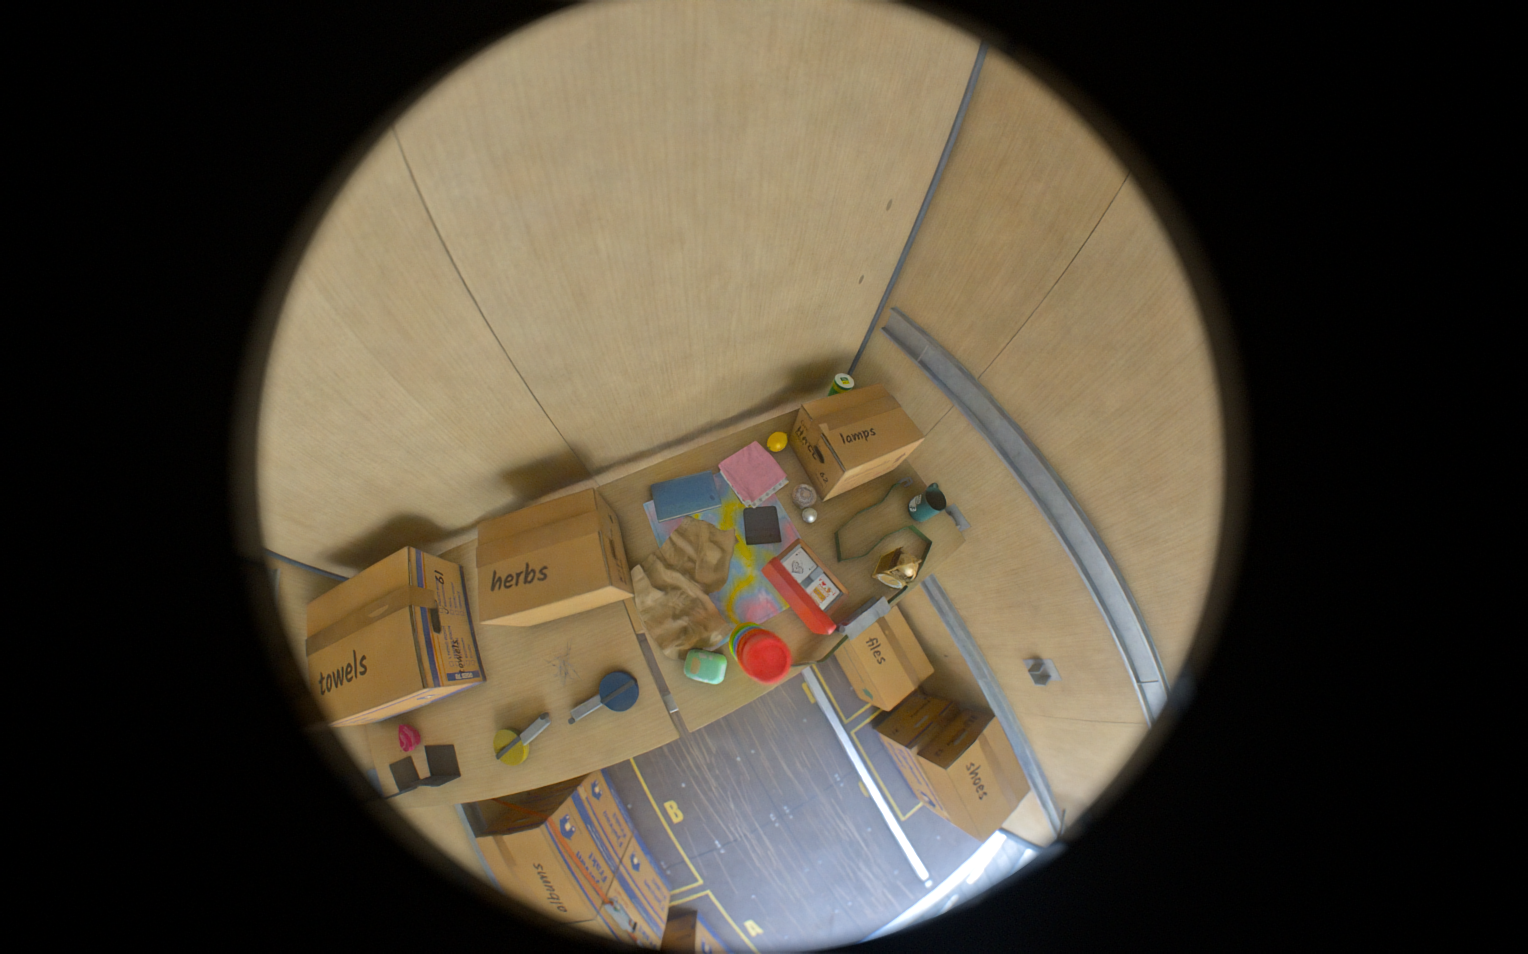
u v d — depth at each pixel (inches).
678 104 11.04
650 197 15.21
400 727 16.16
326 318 8.53
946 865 31.60
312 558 17.24
